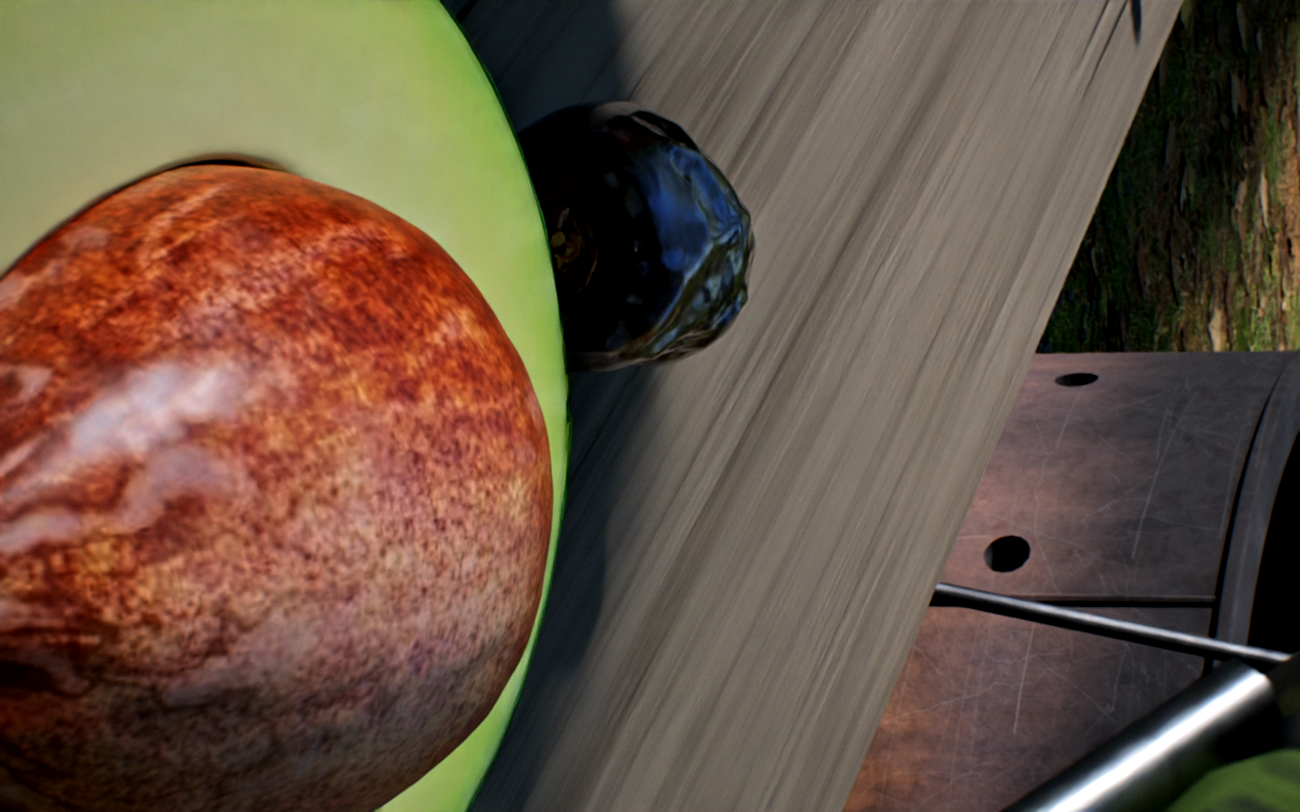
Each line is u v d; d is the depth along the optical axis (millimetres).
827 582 397
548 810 322
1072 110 500
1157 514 2218
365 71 200
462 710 183
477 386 180
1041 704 2159
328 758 175
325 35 196
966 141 450
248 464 168
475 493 178
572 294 293
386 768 180
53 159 175
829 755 397
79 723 165
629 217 290
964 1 449
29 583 162
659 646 348
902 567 423
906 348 425
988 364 459
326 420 171
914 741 2180
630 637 341
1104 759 72
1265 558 2768
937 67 438
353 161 199
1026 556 2252
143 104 181
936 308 437
